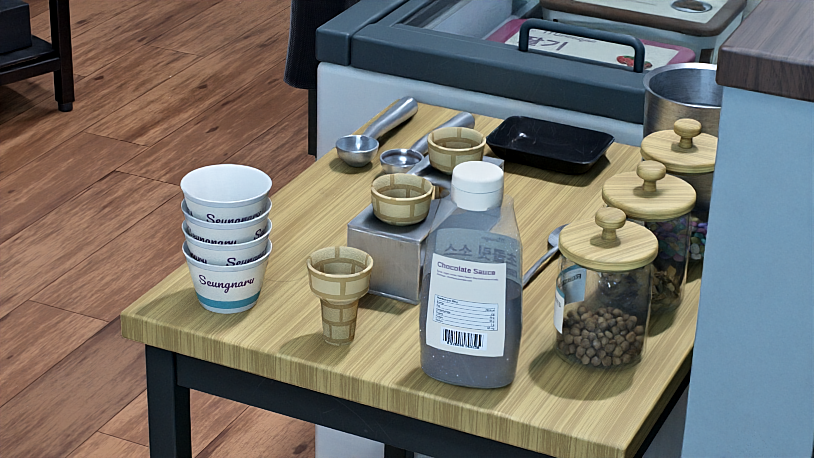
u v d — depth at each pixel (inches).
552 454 56.36
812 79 47.22
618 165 74.46
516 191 71.84
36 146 151.99
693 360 52.77
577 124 78.13
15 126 155.76
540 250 67.14
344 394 59.06
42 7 184.02
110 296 128.31
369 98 82.26
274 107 161.32
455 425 57.57
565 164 72.53
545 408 57.02
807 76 47.25
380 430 60.03
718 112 68.41
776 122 48.66
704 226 67.39
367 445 90.59
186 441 64.92
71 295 128.28
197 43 175.68
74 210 140.93
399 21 83.94
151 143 153.24
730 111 49.11
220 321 61.54
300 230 68.10
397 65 80.91
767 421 52.50
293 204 70.16
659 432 82.65
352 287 58.80
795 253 49.96
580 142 75.28
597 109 77.42
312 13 131.50
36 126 155.89
